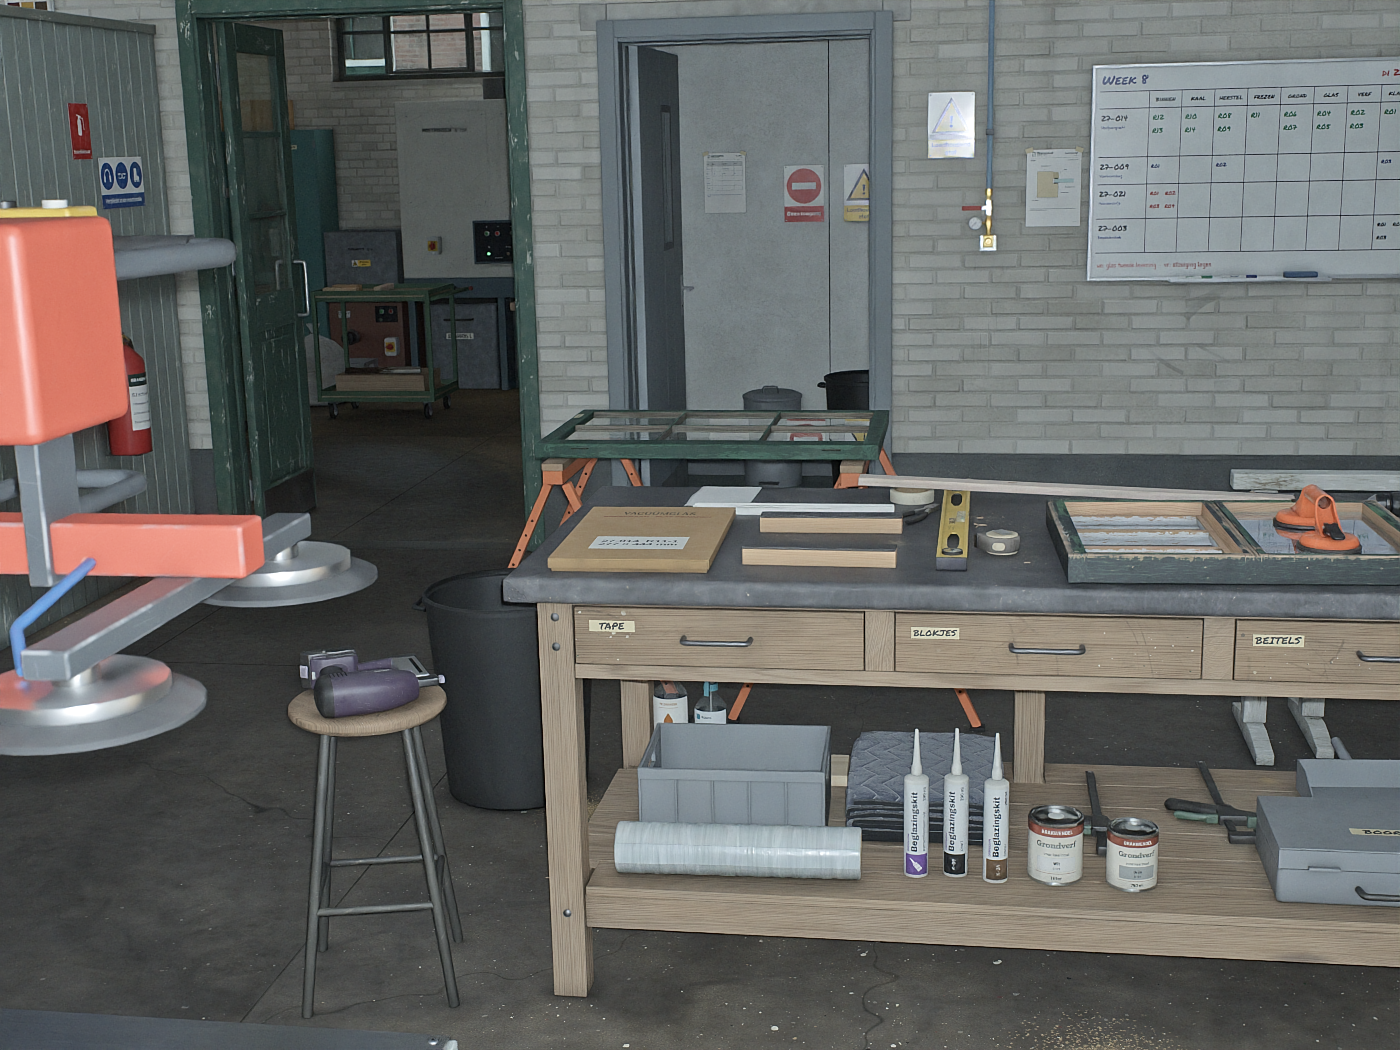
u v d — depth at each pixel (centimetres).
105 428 684.4
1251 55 656.1
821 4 676.3
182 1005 355.4
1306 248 667.0
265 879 415.9
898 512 365.2
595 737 509.7
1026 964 364.7
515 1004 352.7
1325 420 681.4
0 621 611.9
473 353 1237.0
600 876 355.5
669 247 785.9
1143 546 333.7
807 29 677.6
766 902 345.2
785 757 394.5
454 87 1262.6
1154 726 508.2
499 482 897.2
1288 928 329.7
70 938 387.0
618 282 711.4
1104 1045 331.7
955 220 686.9
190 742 513.4
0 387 136.2
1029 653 320.4
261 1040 182.0
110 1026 185.6
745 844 348.9
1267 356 679.5
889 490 406.7
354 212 1294.7
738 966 366.7
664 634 334.7
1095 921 335.7
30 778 486.8
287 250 805.2
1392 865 331.1
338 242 1244.8
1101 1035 335.4
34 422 136.7
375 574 162.1
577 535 355.2
